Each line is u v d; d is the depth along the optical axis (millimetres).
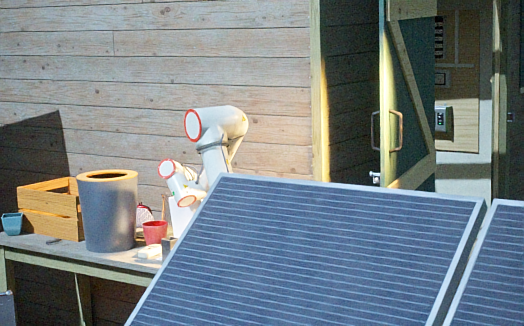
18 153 4744
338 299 1823
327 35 3640
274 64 3736
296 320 1827
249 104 3840
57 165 4586
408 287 1775
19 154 4741
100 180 3678
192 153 4063
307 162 3717
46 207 4043
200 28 3929
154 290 2046
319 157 3676
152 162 4209
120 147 4314
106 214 3711
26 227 4155
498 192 5360
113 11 4207
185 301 1984
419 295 1752
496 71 5242
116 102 4284
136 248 3809
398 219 1909
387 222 1915
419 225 1875
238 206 2132
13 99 4702
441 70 6814
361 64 3876
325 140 3679
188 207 3668
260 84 3791
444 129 6838
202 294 1979
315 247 1946
